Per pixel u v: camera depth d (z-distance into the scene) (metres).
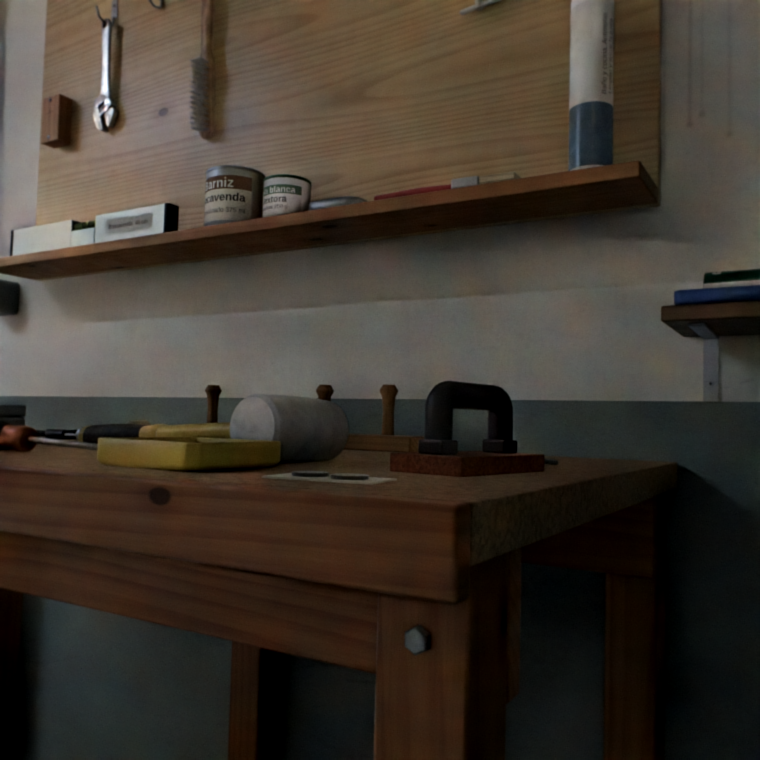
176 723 1.221
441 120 1.013
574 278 0.924
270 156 1.166
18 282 1.515
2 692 1.391
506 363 0.963
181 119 1.273
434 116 1.019
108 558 0.587
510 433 0.606
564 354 0.925
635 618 0.800
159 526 0.428
